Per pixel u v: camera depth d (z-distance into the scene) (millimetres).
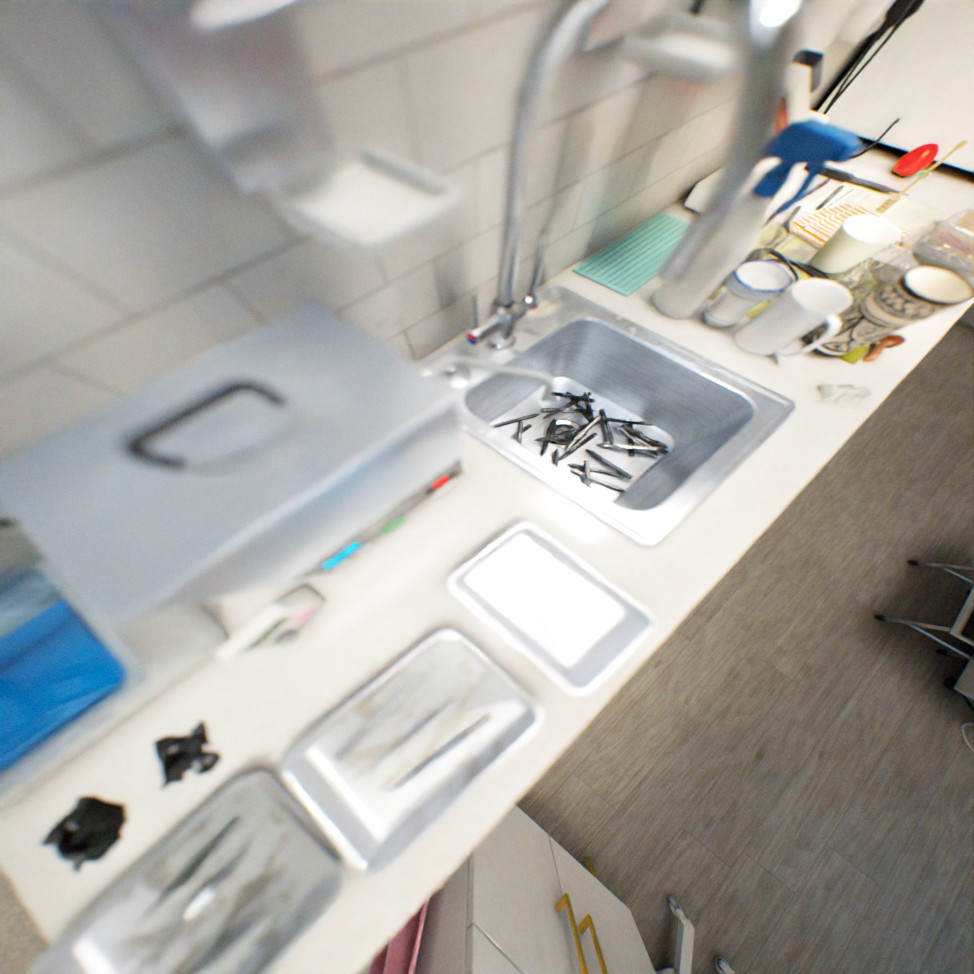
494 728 317
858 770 1007
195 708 323
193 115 161
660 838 949
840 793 987
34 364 202
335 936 267
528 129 230
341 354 204
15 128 138
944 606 1177
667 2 284
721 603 1178
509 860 693
